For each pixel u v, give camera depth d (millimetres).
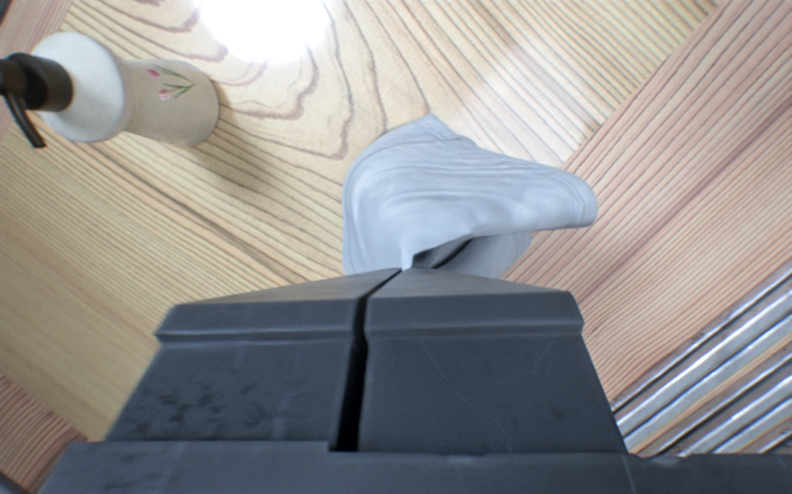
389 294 54
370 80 354
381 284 77
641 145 344
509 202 177
